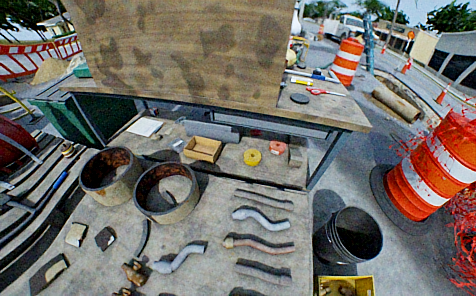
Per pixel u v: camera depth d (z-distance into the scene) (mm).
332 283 799
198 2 373
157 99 705
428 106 3585
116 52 513
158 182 780
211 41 449
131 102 1481
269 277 499
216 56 480
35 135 925
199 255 563
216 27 418
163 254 549
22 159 736
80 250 485
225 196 757
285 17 370
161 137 1242
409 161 1003
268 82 512
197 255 562
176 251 564
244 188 797
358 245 849
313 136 735
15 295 349
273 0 346
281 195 781
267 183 1022
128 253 529
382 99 2751
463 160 633
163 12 400
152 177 735
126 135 1231
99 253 501
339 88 796
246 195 734
